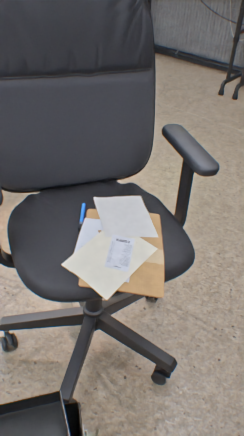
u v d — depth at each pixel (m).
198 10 4.000
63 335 1.552
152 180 2.445
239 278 1.839
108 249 1.119
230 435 1.298
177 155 2.700
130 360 1.484
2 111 1.203
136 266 1.091
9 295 1.692
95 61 1.233
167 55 4.384
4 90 1.183
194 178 2.486
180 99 3.458
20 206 1.285
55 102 1.236
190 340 1.566
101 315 1.440
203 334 1.591
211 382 1.435
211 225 2.131
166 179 2.461
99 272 1.067
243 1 3.228
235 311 1.689
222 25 3.919
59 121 1.261
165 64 4.159
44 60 1.185
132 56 1.269
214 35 4.005
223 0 3.823
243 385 1.433
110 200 1.317
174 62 4.223
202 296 1.743
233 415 1.348
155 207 1.311
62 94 1.234
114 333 1.423
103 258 1.098
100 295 1.056
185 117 3.178
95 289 1.035
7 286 1.730
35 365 1.450
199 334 1.589
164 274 1.108
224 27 3.911
